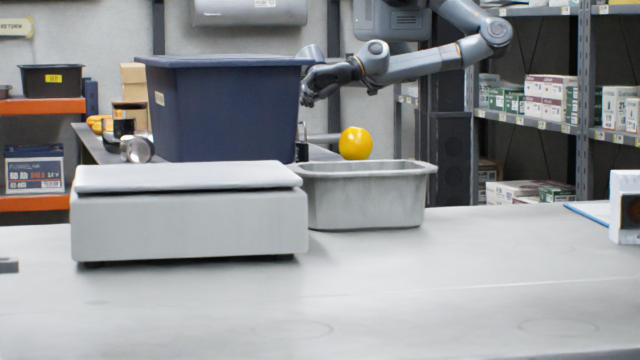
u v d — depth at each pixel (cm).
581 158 401.3
